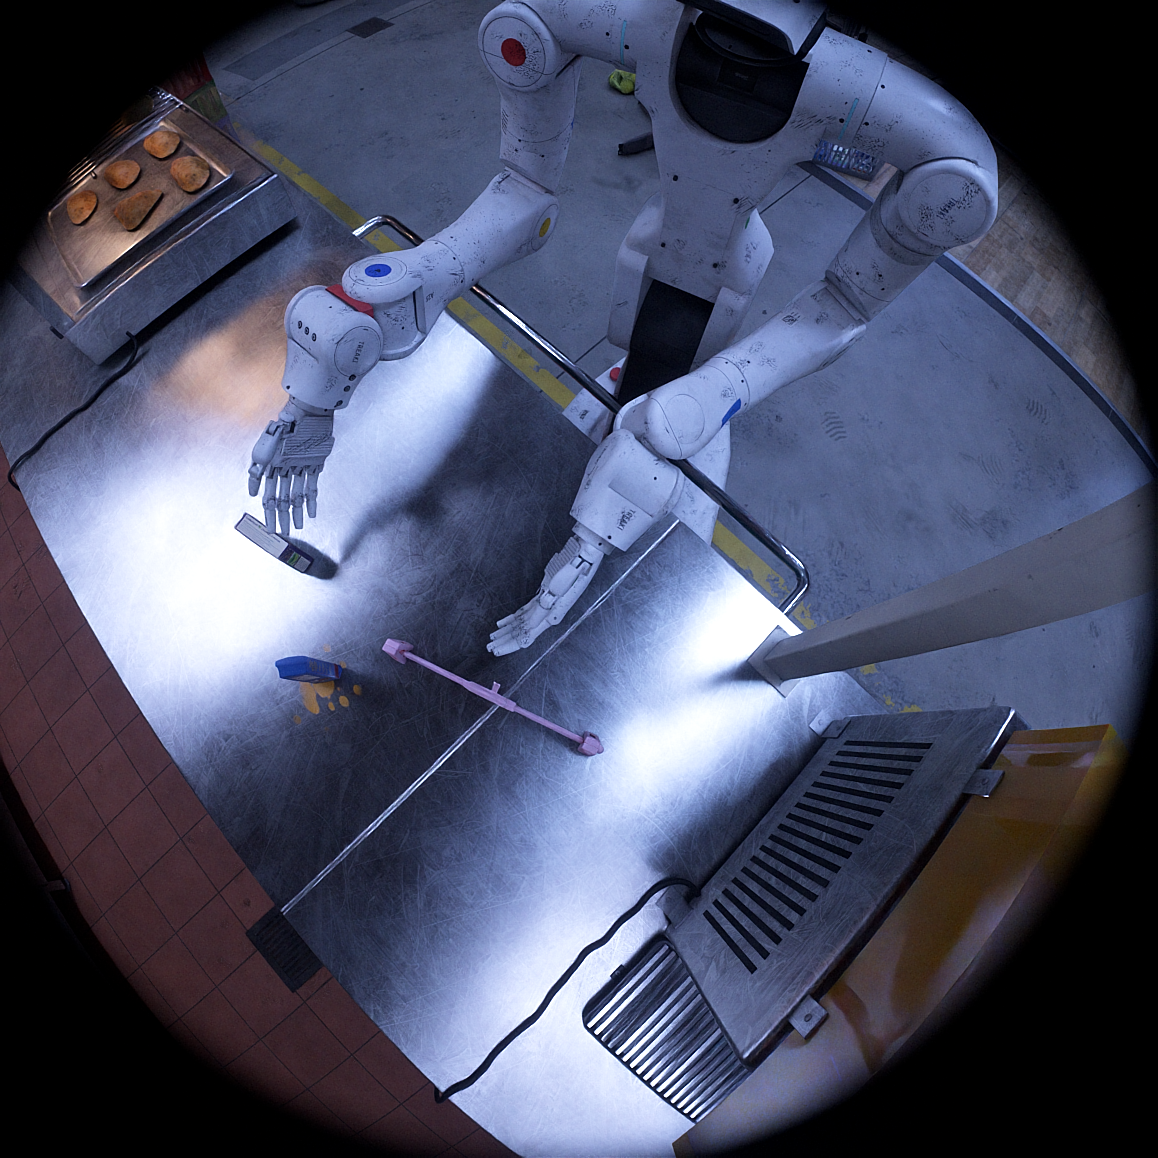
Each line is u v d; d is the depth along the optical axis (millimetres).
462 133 2320
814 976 351
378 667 710
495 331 1972
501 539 762
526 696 699
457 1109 1251
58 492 788
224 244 872
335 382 577
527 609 664
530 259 2076
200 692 698
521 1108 552
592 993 595
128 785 1502
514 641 610
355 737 683
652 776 670
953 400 1897
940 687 1589
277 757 675
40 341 884
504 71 520
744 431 1849
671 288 807
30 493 789
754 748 679
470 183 2212
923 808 402
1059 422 1879
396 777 669
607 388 1461
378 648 717
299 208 961
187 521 772
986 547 1724
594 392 895
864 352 1954
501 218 688
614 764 674
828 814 518
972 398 1901
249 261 922
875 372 1927
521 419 819
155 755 1531
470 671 708
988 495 1782
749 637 721
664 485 590
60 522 773
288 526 682
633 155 2269
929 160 414
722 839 647
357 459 800
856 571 1701
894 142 413
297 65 2562
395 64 2521
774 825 597
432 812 657
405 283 571
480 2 2741
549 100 556
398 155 2278
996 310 2036
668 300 809
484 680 705
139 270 791
